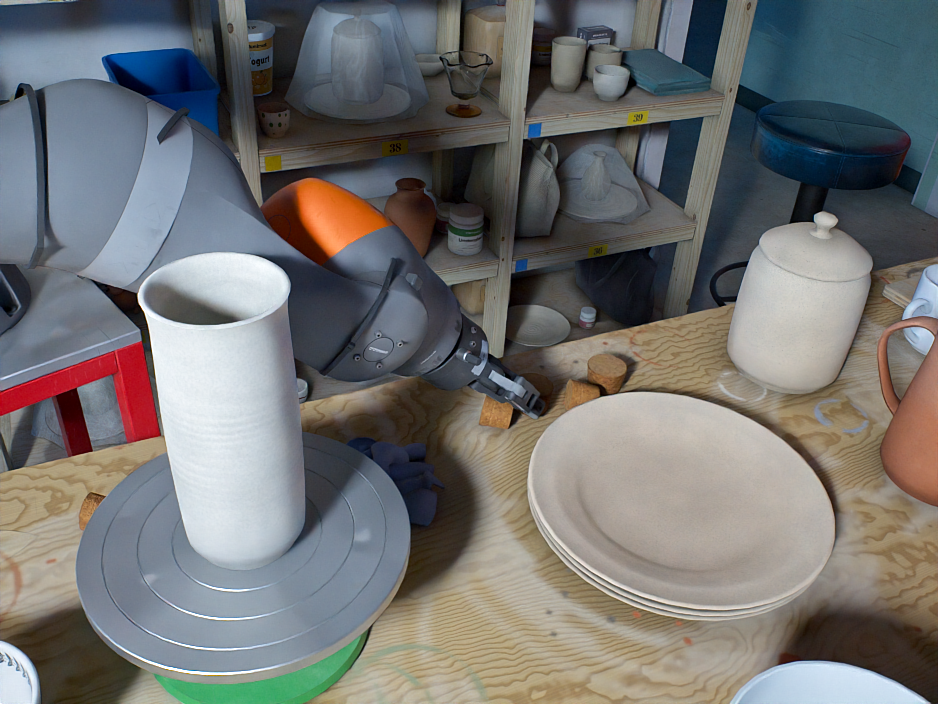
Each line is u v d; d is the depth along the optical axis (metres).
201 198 0.599
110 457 0.884
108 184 0.560
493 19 2.160
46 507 0.823
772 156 2.158
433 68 2.187
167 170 0.583
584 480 0.860
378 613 0.624
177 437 0.569
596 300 2.702
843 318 0.965
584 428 0.906
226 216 0.610
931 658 0.733
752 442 0.903
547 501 0.812
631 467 0.881
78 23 1.904
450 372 0.836
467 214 2.157
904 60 3.735
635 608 0.762
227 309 0.601
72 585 0.750
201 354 0.524
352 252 0.688
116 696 0.667
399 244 0.719
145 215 0.578
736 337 1.042
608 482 0.861
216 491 0.584
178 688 0.662
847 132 2.128
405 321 0.695
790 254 0.959
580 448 0.887
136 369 1.027
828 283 0.944
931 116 3.674
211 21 1.958
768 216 3.561
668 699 0.690
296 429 0.603
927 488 0.873
